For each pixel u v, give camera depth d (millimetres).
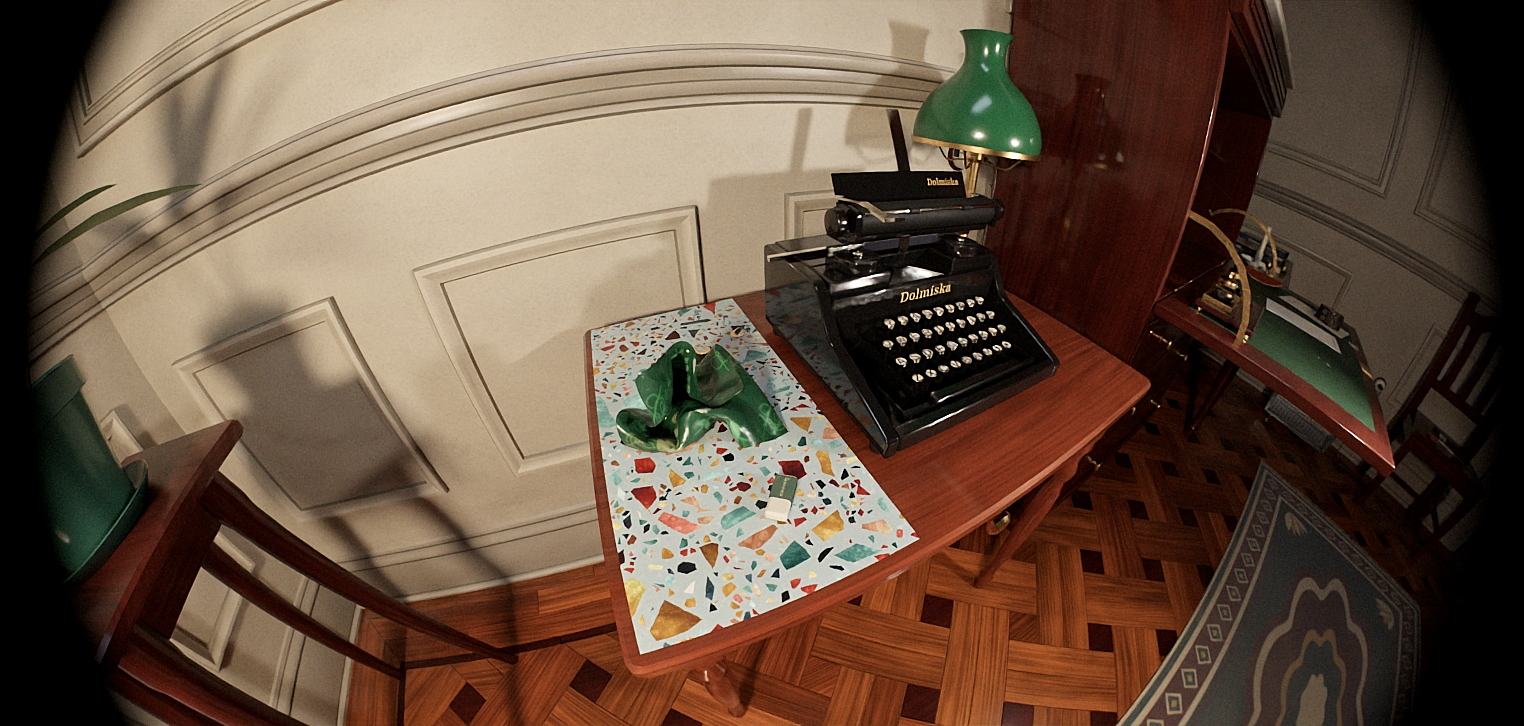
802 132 621
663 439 383
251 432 410
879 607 835
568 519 834
